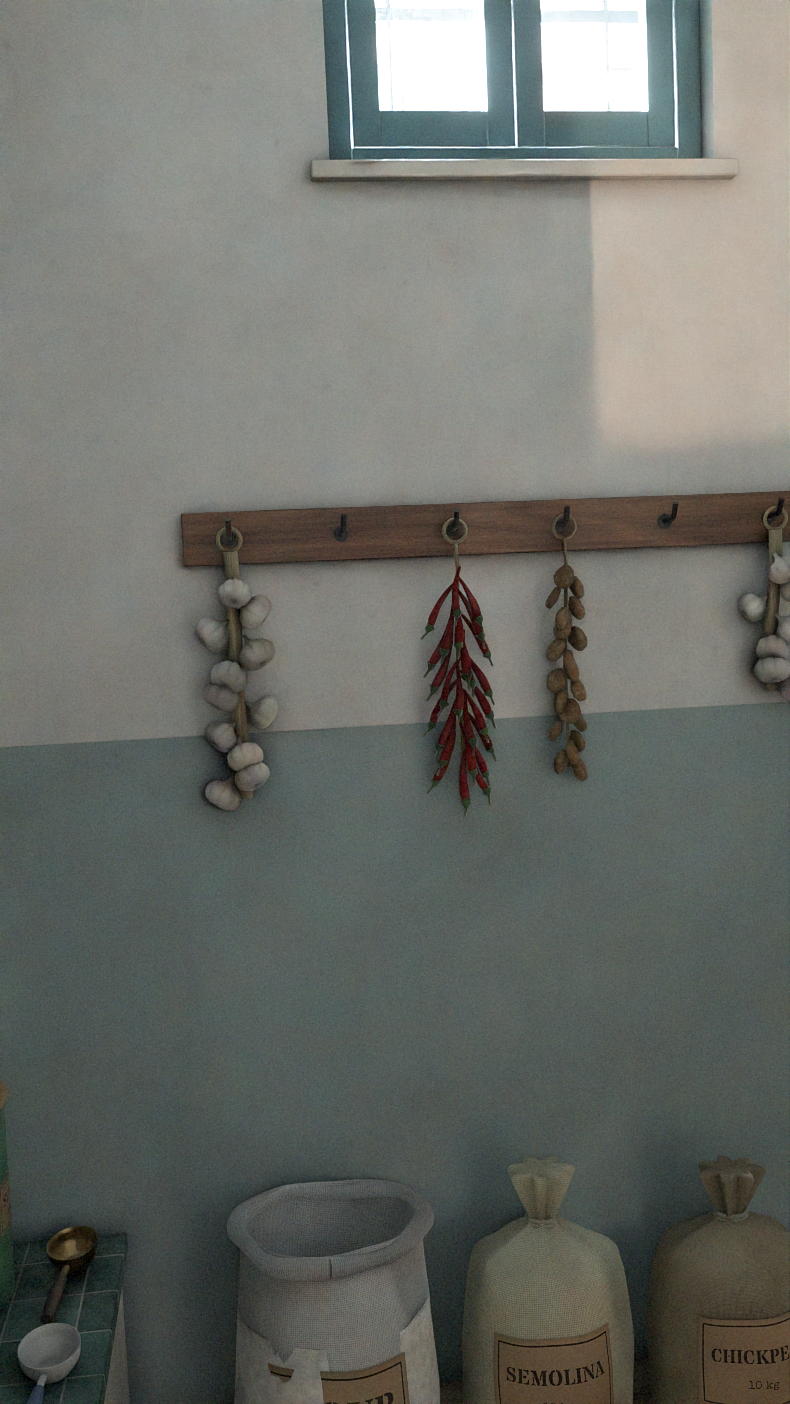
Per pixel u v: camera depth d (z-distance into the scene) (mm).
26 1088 2010
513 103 2020
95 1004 2011
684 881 2118
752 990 2151
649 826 2101
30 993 1997
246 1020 2045
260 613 1905
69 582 1948
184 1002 2029
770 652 2024
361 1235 1996
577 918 2100
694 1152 2165
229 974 2034
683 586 2072
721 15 1994
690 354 2038
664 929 2121
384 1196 1968
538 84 2022
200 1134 2053
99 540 1948
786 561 1994
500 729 2054
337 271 1956
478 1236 2129
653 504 2030
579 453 2030
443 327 1984
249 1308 1841
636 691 2078
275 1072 2059
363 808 2037
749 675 2100
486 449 2010
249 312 1945
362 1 1976
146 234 1915
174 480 1953
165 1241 2062
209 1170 2060
